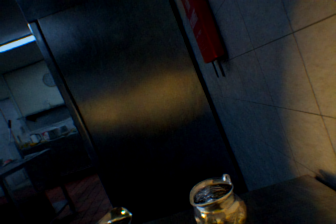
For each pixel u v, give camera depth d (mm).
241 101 717
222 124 1244
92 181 3523
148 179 1318
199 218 353
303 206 358
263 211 375
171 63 1237
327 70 292
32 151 3805
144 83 1254
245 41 505
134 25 1219
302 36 312
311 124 379
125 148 1300
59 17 1223
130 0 1205
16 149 2243
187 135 1282
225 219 330
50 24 1229
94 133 1294
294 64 357
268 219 354
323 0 257
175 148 1293
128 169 1314
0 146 5053
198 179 1311
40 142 4049
